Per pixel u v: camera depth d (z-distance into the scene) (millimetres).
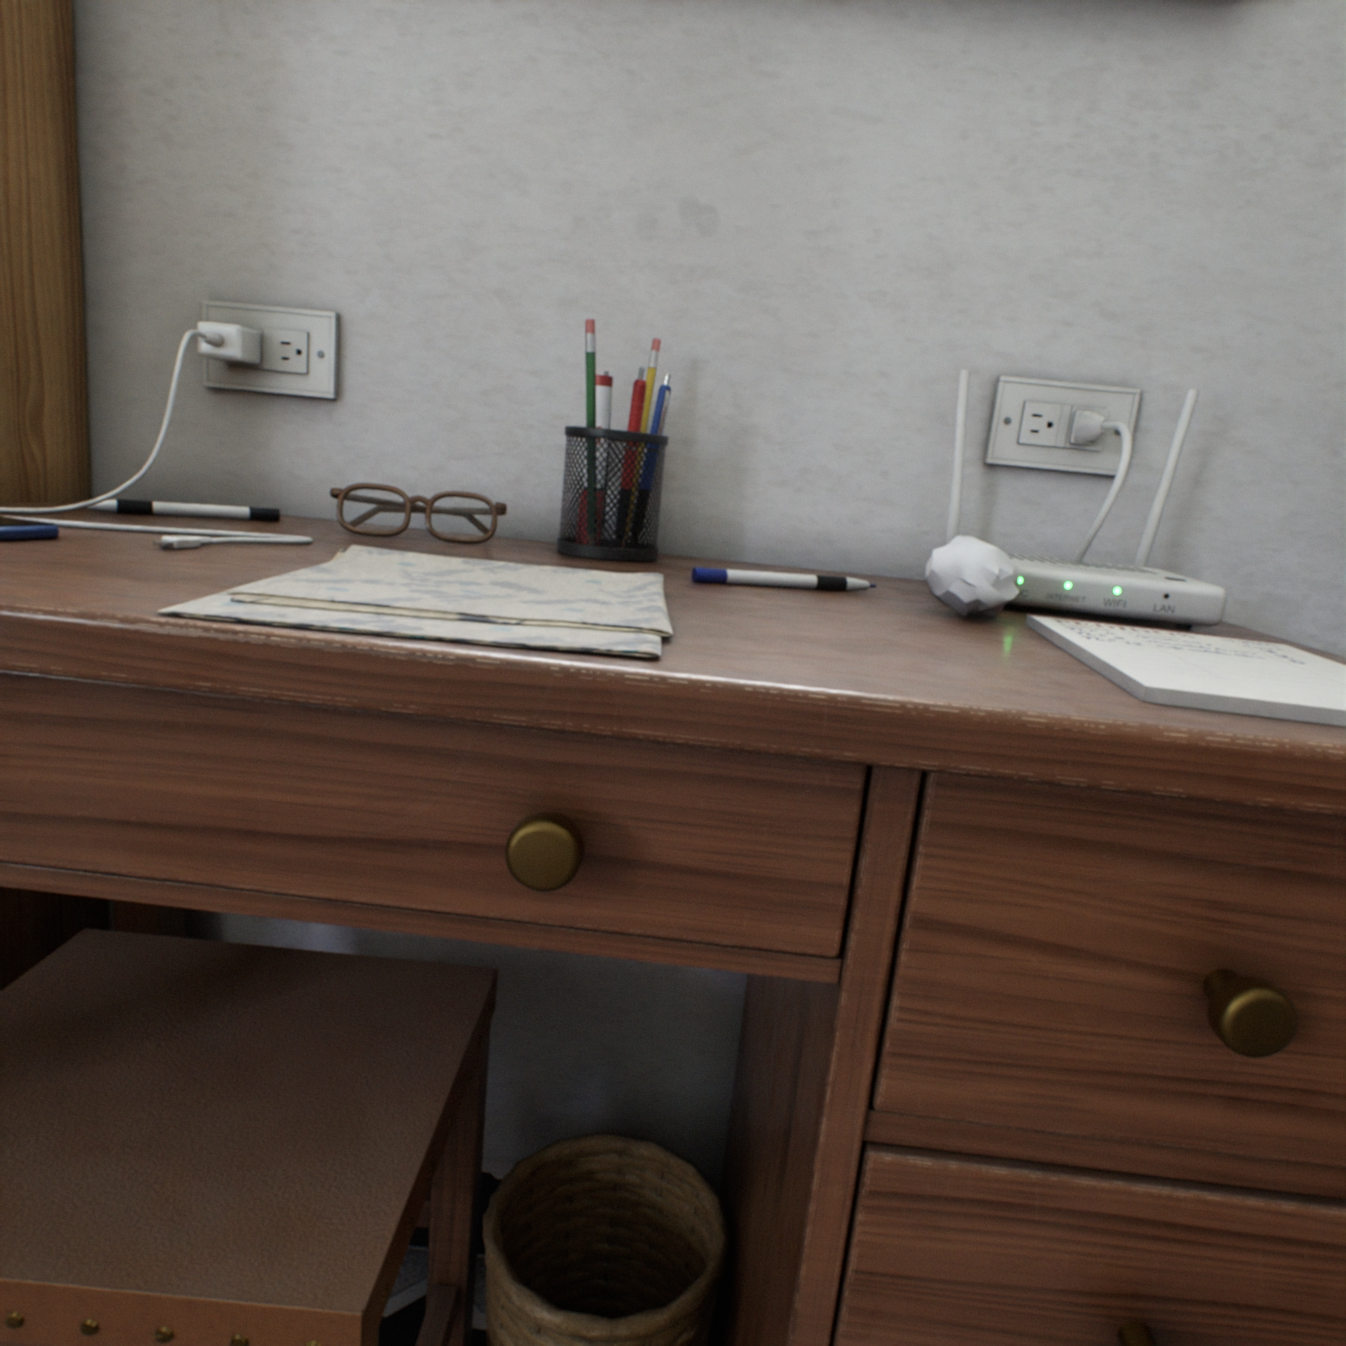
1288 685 410
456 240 778
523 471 815
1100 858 374
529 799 382
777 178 754
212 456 827
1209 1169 407
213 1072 593
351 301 792
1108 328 765
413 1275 951
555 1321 646
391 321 794
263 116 765
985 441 789
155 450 700
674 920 390
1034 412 772
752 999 806
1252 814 367
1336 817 365
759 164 753
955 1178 409
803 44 733
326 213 779
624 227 768
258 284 793
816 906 385
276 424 818
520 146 760
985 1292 420
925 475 797
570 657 354
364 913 402
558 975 917
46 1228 460
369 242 782
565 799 381
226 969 693
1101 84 728
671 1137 948
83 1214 472
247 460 826
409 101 757
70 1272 434
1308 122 726
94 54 762
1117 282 757
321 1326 429
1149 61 723
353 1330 429
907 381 782
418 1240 982
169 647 350
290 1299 431
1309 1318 414
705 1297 681
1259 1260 409
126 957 692
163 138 773
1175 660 449
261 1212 482
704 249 768
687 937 391
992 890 379
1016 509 799
